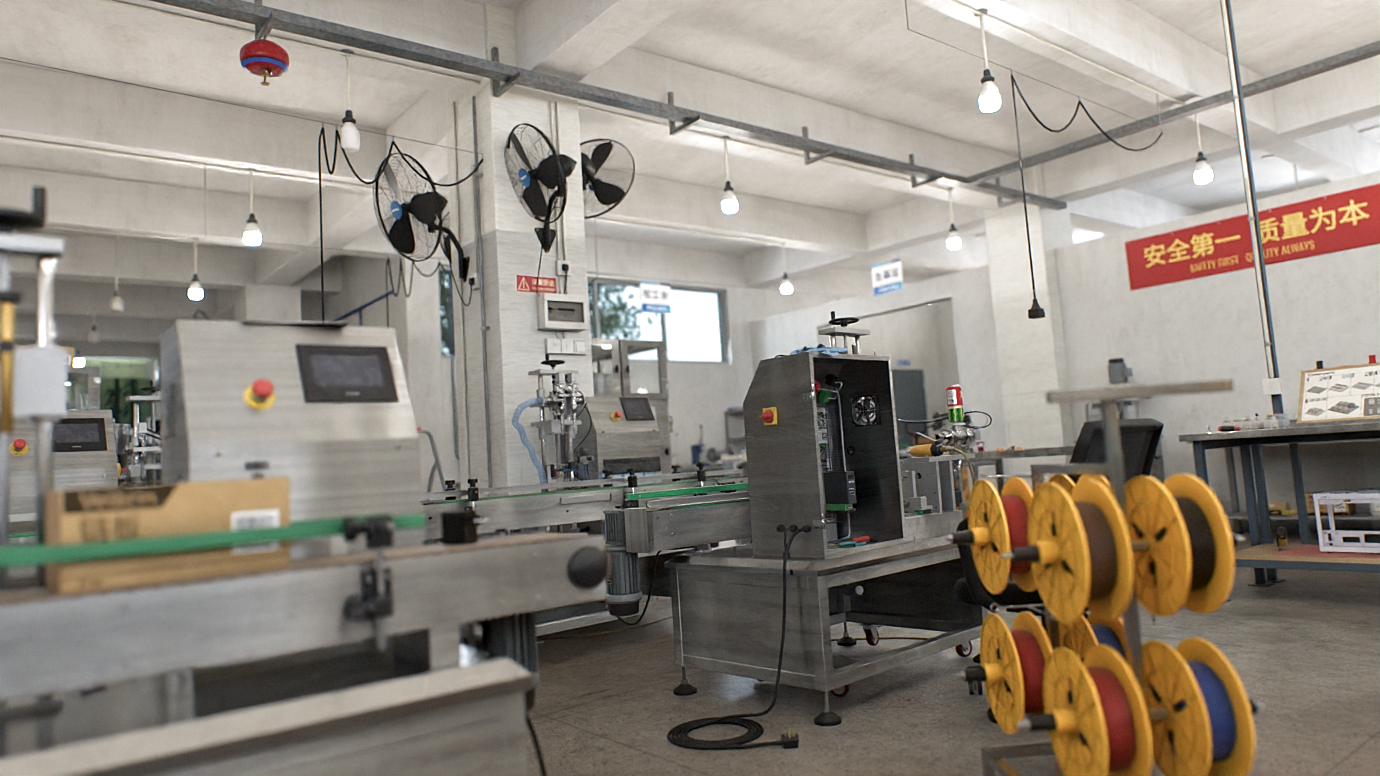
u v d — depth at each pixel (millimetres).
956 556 3542
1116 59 5553
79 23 5145
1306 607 4248
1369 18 6168
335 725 1512
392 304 9508
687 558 3440
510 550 1821
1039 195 8670
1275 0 5823
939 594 3815
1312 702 2805
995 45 6234
